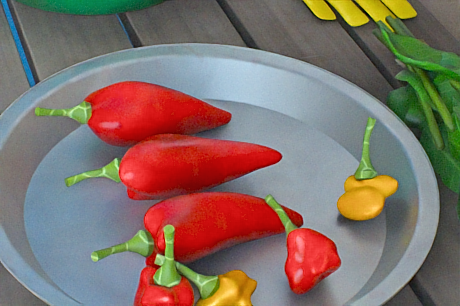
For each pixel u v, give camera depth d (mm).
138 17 877
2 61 811
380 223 680
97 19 871
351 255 654
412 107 779
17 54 820
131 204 679
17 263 590
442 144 719
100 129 700
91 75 754
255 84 779
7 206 648
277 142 744
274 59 782
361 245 662
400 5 909
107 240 650
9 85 785
